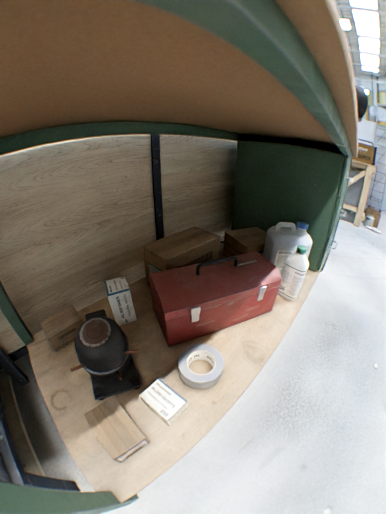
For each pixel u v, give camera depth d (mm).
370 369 629
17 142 346
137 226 887
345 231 2126
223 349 594
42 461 358
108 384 463
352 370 652
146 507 303
